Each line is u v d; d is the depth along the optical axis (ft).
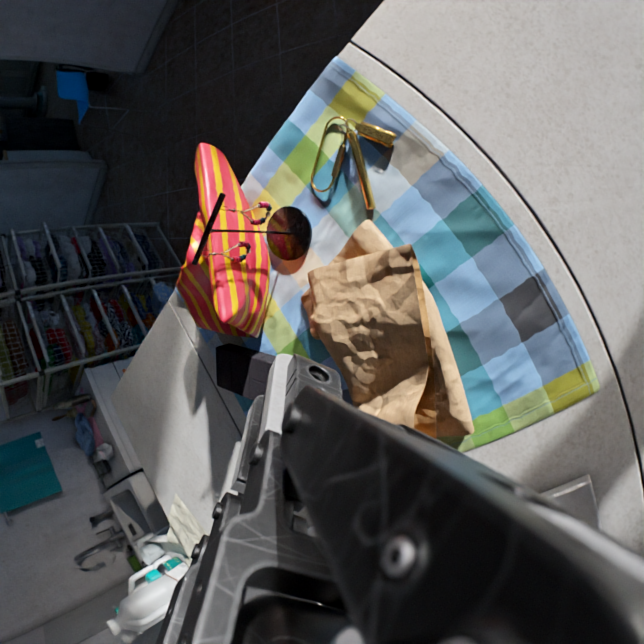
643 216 0.242
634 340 0.331
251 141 4.676
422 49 0.504
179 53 5.074
